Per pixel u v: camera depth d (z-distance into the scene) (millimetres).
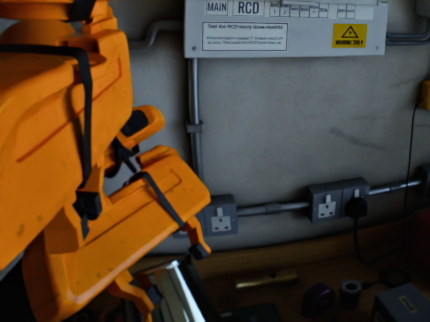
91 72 164
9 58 132
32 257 227
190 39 582
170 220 331
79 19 156
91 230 257
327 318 638
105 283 240
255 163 764
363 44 717
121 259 260
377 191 883
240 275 746
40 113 129
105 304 594
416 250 811
